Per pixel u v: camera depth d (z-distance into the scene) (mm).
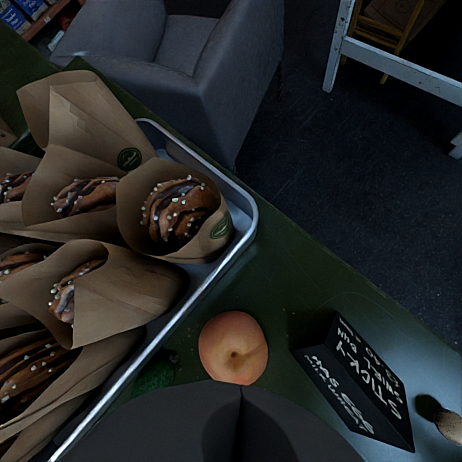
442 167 1161
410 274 1069
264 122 1445
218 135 843
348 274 297
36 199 227
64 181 234
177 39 1083
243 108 945
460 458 233
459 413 241
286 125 1407
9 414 199
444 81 946
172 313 328
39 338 235
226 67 734
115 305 191
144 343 325
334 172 1269
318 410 267
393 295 1061
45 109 250
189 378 304
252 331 245
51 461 248
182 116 801
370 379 221
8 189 237
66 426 318
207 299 326
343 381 219
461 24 1343
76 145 239
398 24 1180
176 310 328
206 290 304
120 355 275
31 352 208
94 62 808
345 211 1203
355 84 1383
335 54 1184
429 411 247
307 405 270
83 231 221
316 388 273
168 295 270
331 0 1589
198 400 69
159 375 276
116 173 267
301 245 319
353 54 1123
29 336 221
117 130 263
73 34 883
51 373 210
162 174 223
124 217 208
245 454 73
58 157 216
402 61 1008
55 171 221
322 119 1368
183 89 691
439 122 1222
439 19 1381
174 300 305
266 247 328
